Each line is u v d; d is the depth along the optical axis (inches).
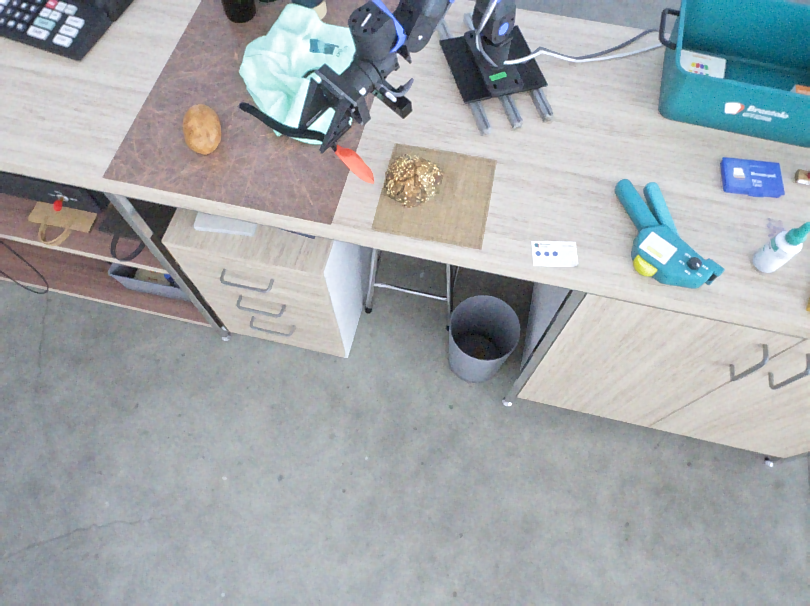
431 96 48.87
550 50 49.44
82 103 48.35
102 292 76.60
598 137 47.09
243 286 57.13
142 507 70.08
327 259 55.23
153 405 75.39
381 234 43.10
